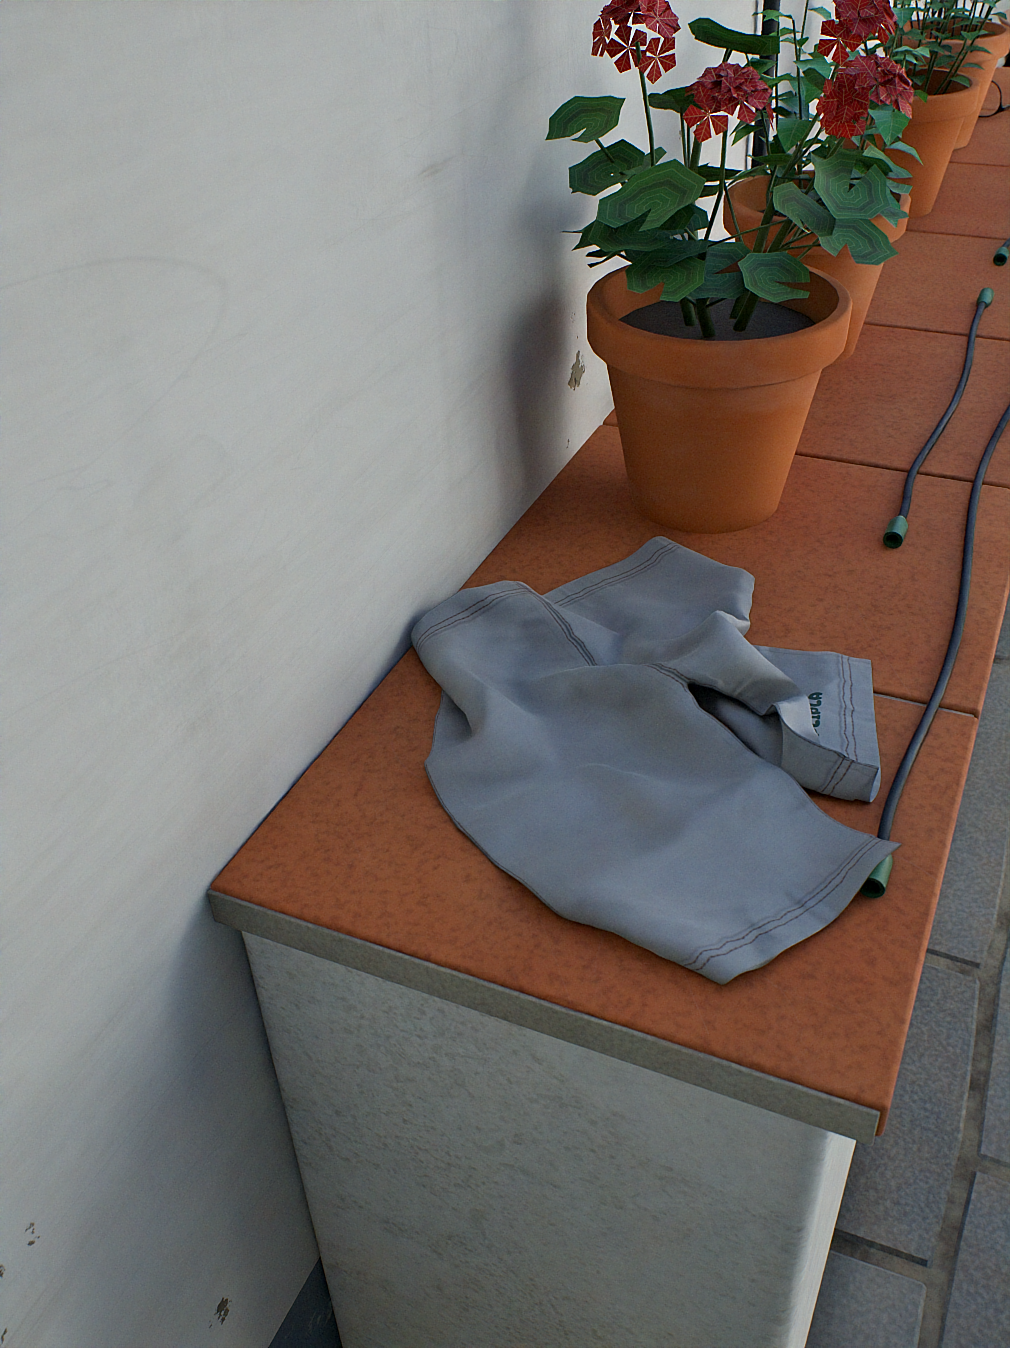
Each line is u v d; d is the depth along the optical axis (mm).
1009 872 1705
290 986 675
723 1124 585
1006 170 1553
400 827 664
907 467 956
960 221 1406
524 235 817
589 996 571
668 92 849
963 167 1570
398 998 638
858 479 944
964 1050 1477
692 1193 628
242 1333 791
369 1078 696
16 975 517
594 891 602
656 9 720
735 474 852
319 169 590
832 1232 1253
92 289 469
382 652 766
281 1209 805
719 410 813
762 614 808
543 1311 769
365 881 633
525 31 754
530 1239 724
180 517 550
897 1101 1426
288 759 687
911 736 706
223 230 534
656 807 653
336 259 620
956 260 1308
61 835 524
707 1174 614
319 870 641
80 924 549
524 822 655
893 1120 1407
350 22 586
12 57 412
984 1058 1472
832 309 839
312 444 638
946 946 1601
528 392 881
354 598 717
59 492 477
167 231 501
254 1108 741
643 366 800
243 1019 705
